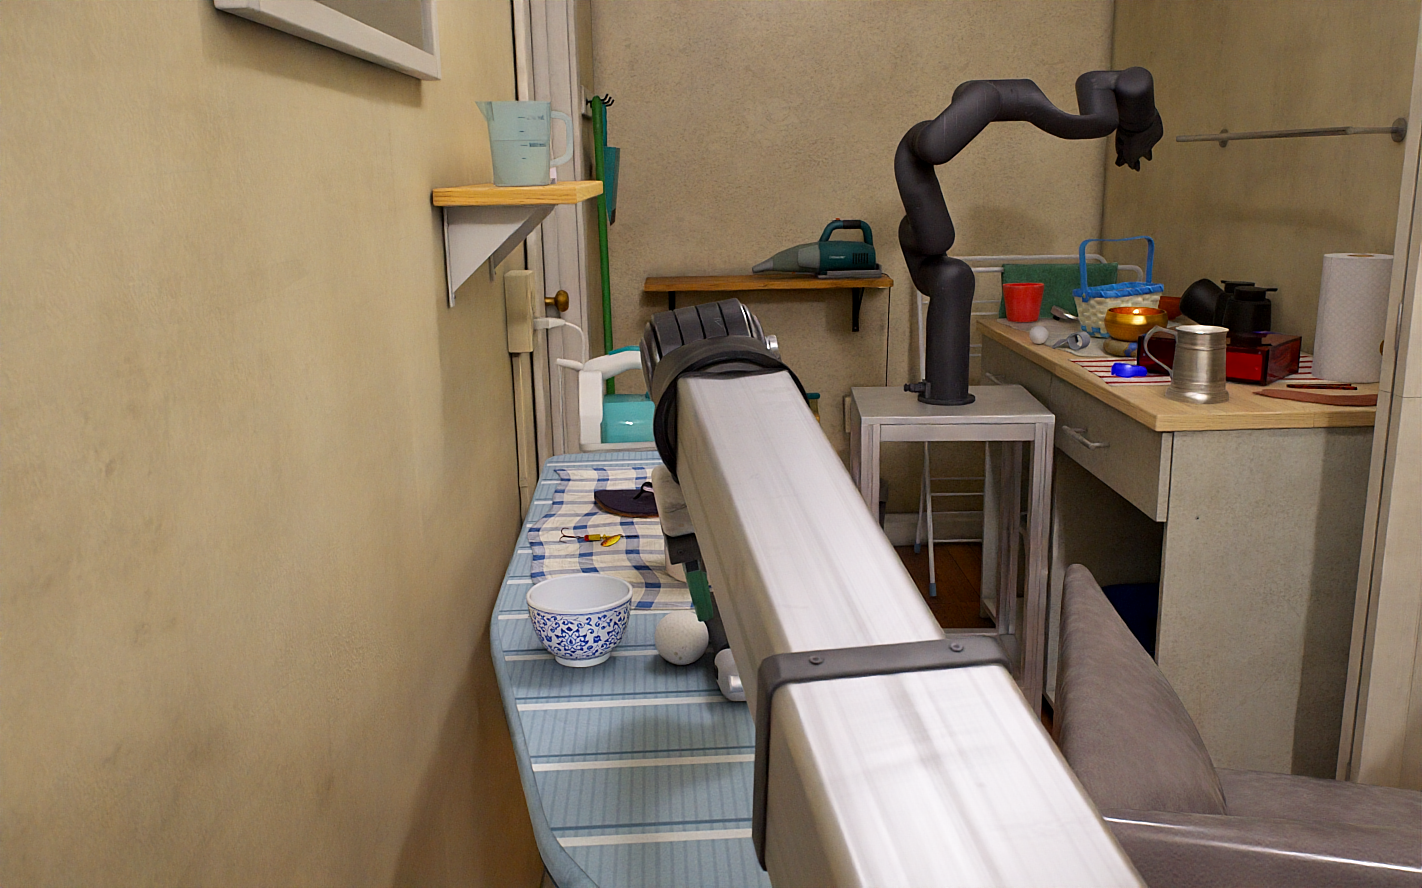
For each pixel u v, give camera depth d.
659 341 0.744
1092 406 2.339
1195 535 2.040
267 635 0.737
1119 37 3.622
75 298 0.515
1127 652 1.388
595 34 3.620
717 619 0.949
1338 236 2.439
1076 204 3.794
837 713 0.382
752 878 0.662
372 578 0.983
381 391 1.027
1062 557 2.689
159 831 0.583
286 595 0.774
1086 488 2.653
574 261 2.920
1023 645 2.611
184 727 0.614
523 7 1.883
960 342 2.567
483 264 1.566
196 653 0.631
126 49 0.569
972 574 3.726
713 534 0.564
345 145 0.936
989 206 3.785
